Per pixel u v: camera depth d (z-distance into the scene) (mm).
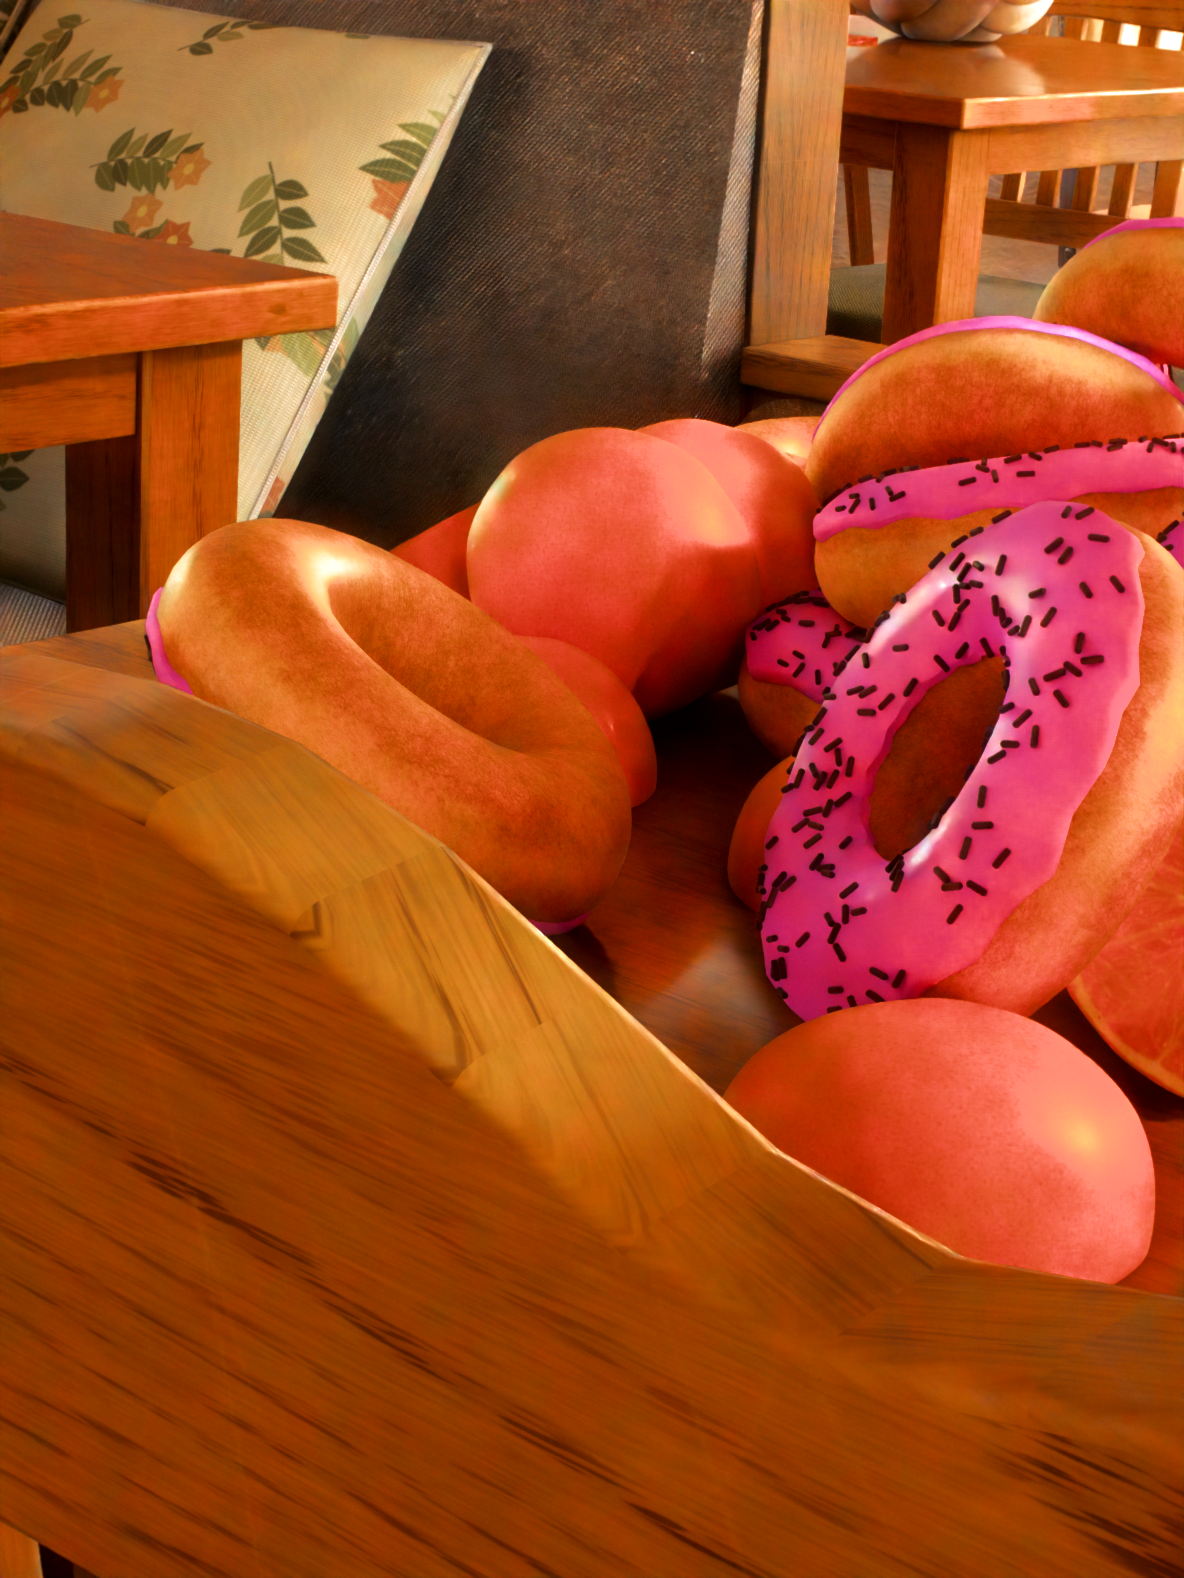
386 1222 308
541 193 1976
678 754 734
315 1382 326
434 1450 315
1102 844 511
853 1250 283
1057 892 512
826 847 567
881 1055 481
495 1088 293
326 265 1937
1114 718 511
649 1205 286
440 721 573
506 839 571
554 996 303
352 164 1946
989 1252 466
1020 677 527
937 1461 265
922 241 2621
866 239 5186
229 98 1997
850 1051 484
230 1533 347
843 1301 277
